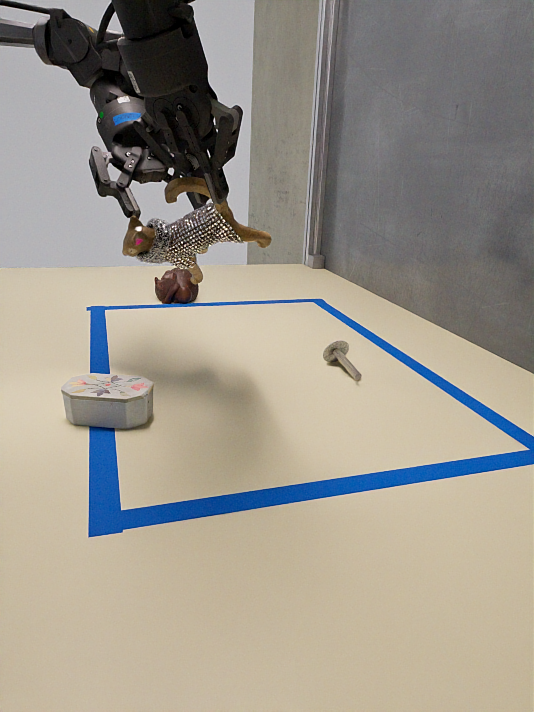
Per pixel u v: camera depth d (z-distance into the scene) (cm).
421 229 110.0
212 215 63.9
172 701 31.3
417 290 112.9
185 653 34.3
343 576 41.3
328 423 65.2
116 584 39.6
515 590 40.7
